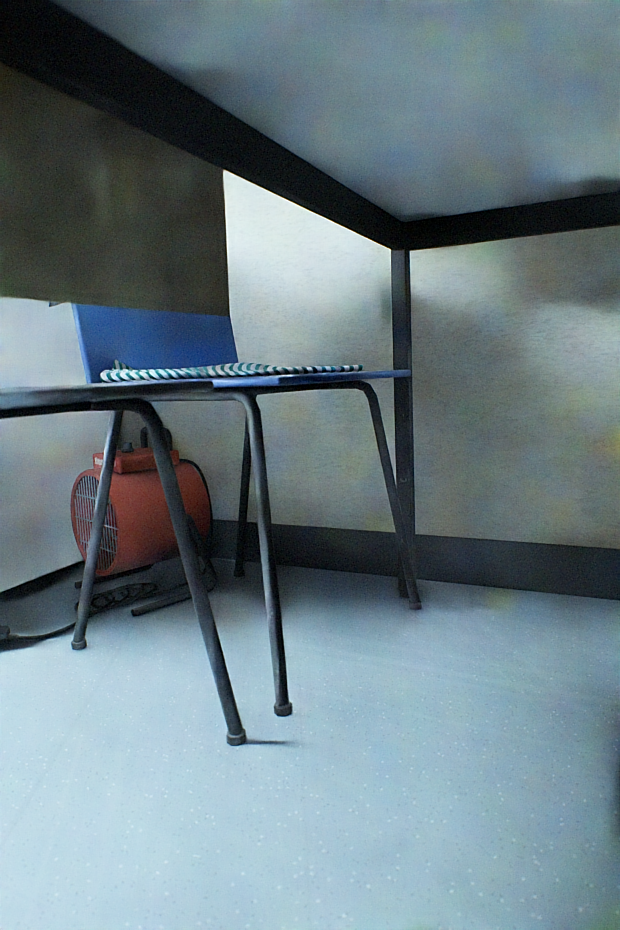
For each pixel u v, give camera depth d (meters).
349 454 1.408
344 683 0.935
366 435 1.384
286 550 1.505
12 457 1.314
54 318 1.404
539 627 1.102
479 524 1.306
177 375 0.998
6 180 0.494
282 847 0.618
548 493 1.239
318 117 0.670
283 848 0.616
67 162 0.550
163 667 1.011
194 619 1.205
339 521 1.442
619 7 0.484
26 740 0.821
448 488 1.323
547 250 1.178
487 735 0.789
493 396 1.257
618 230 1.124
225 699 0.780
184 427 1.589
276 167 0.735
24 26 0.423
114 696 0.925
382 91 0.613
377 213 1.045
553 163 0.860
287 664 1.003
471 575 1.321
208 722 0.845
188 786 0.715
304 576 1.429
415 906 0.544
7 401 0.451
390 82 0.595
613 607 1.176
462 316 1.260
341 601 1.265
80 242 0.565
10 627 1.204
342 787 0.702
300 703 0.884
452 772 0.720
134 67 0.518
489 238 1.110
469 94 0.629
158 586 1.404
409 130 0.718
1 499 1.293
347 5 0.466
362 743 0.783
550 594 1.255
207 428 1.560
